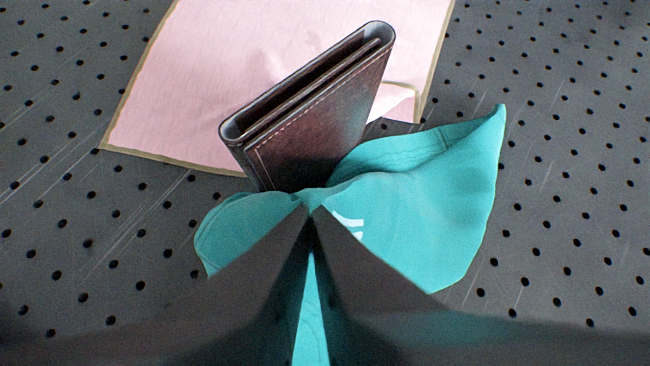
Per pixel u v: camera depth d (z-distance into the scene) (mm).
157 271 187
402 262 140
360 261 56
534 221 214
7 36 240
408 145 220
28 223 192
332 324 58
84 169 207
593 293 199
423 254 157
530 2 294
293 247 64
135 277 185
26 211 194
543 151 235
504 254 205
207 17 259
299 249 71
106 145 212
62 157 208
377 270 53
